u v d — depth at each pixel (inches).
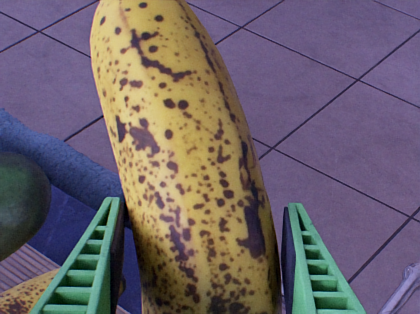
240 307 10.39
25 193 18.83
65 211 24.74
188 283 10.28
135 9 10.85
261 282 10.47
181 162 10.34
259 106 80.02
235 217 10.40
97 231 10.21
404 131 79.35
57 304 9.01
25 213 18.89
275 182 73.15
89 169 28.05
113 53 10.76
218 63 10.94
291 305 10.26
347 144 77.38
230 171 10.47
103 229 10.22
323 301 9.26
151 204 10.45
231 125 10.62
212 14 89.96
